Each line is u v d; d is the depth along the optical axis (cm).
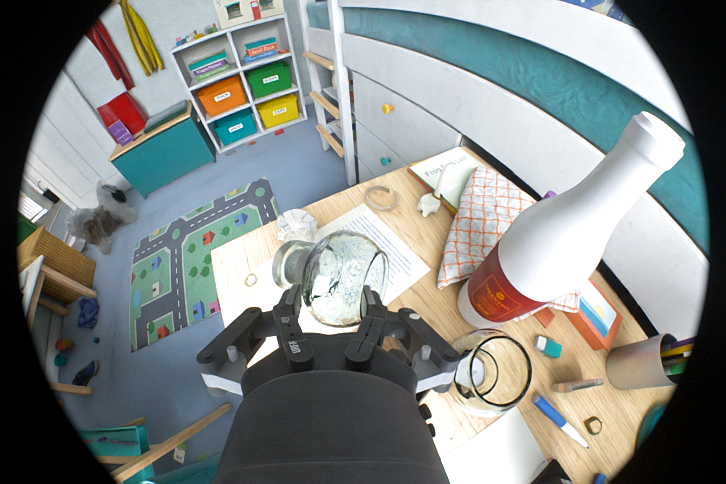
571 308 24.9
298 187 137.5
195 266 108.1
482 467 18.0
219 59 116.9
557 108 26.6
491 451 18.9
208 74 122.4
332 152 156.1
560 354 24.3
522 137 33.5
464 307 27.1
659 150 5.8
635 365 17.0
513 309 19.1
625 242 23.0
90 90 89.1
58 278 71.3
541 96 27.8
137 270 106.5
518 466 17.2
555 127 27.1
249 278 33.0
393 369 9.8
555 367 23.5
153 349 82.7
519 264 15.6
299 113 190.5
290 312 14.0
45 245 70.3
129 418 62.4
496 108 35.3
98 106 100.5
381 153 86.0
